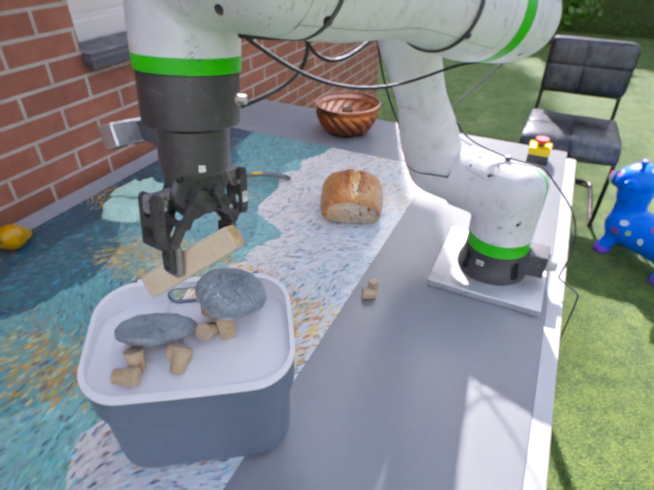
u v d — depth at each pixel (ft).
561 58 8.804
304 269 3.535
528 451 2.366
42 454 2.313
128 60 4.975
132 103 5.172
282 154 5.215
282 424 2.204
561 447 5.110
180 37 1.307
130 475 2.231
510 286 3.317
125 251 3.699
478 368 2.784
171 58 1.330
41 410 2.516
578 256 7.986
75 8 4.817
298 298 3.268
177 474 2.237
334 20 1.154
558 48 8.759
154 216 1.518
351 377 2.720
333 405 2.564
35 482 2.199
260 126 5.901
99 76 4.706
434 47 1.668
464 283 3.339
